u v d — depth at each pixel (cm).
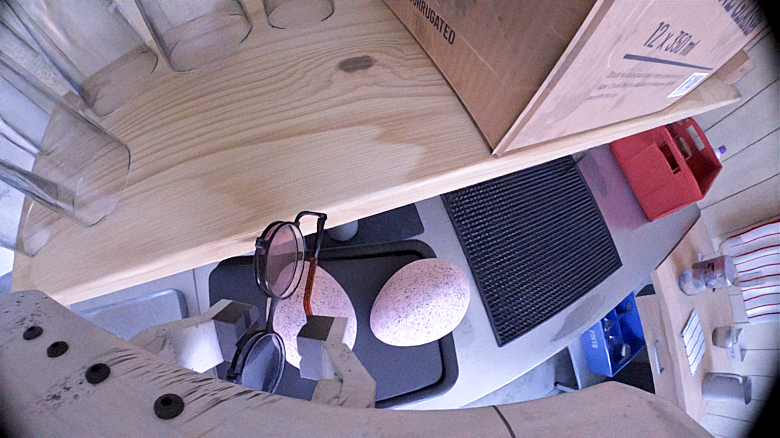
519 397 115.9
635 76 9.3
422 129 14.7
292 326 13.5
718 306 47.4
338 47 17.3
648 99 13.2
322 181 13.3
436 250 54.9
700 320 46.3
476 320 49.8
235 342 7.4
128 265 11.2
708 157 48.8
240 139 14.2
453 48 13.8
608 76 8.8
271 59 16.8
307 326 7.8
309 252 22.0
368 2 20.0
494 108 12.6
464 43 12.6
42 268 10.3
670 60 8.2
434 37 15.1
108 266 11.0
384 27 18.4
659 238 57.3
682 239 57.5
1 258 29.0
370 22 18.7
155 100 15.5
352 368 5.9
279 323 13.8
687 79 11.4
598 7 5.0
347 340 8.3
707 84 25.9
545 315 48.8
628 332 97.1
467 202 58.4
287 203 12.9
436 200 58.9
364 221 56.3
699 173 54.0
